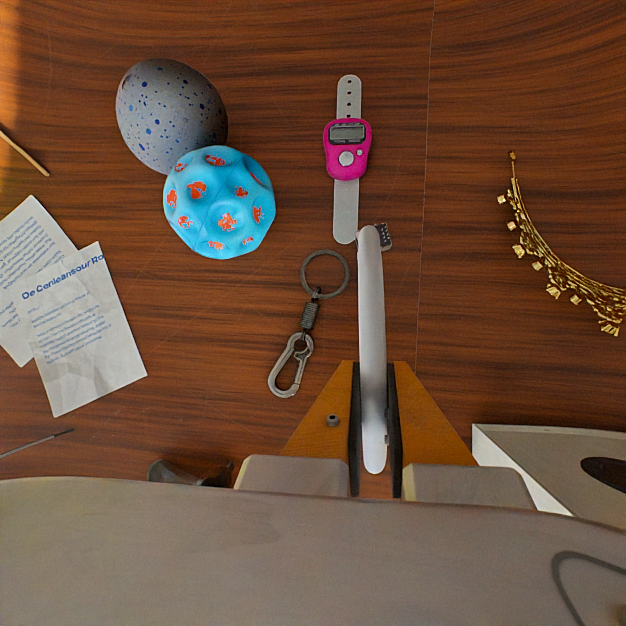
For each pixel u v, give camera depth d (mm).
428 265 239
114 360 267
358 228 247
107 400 267
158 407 261
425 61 246
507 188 234
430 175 241
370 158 248
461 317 234
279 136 258
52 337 276
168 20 276
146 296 267
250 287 256
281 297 252
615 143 226
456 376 232
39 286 280
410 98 246
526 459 175
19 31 290
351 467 78
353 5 255
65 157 284
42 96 288
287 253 253
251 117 262
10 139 288
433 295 237
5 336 282
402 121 246
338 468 62
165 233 267
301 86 258
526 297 229
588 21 233
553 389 224
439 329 235
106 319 270
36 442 255
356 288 245
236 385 253
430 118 243
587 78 231
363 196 247
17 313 281
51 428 273
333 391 89
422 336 237
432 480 58
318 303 248
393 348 239
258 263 256
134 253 270
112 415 266
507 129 236
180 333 262
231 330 256
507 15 240
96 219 277
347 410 82
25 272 282
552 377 224
